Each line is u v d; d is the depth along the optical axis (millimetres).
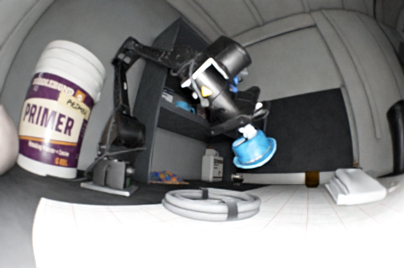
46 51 219
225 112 262
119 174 314
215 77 239
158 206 245
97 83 398
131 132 343
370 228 56
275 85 1227
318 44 988
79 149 373
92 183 288
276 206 280
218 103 250
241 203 213
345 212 151
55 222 75
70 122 310
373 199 123
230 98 252
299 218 181
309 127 966
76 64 294
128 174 341
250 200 234
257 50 1433
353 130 730
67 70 277
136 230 129
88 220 116
